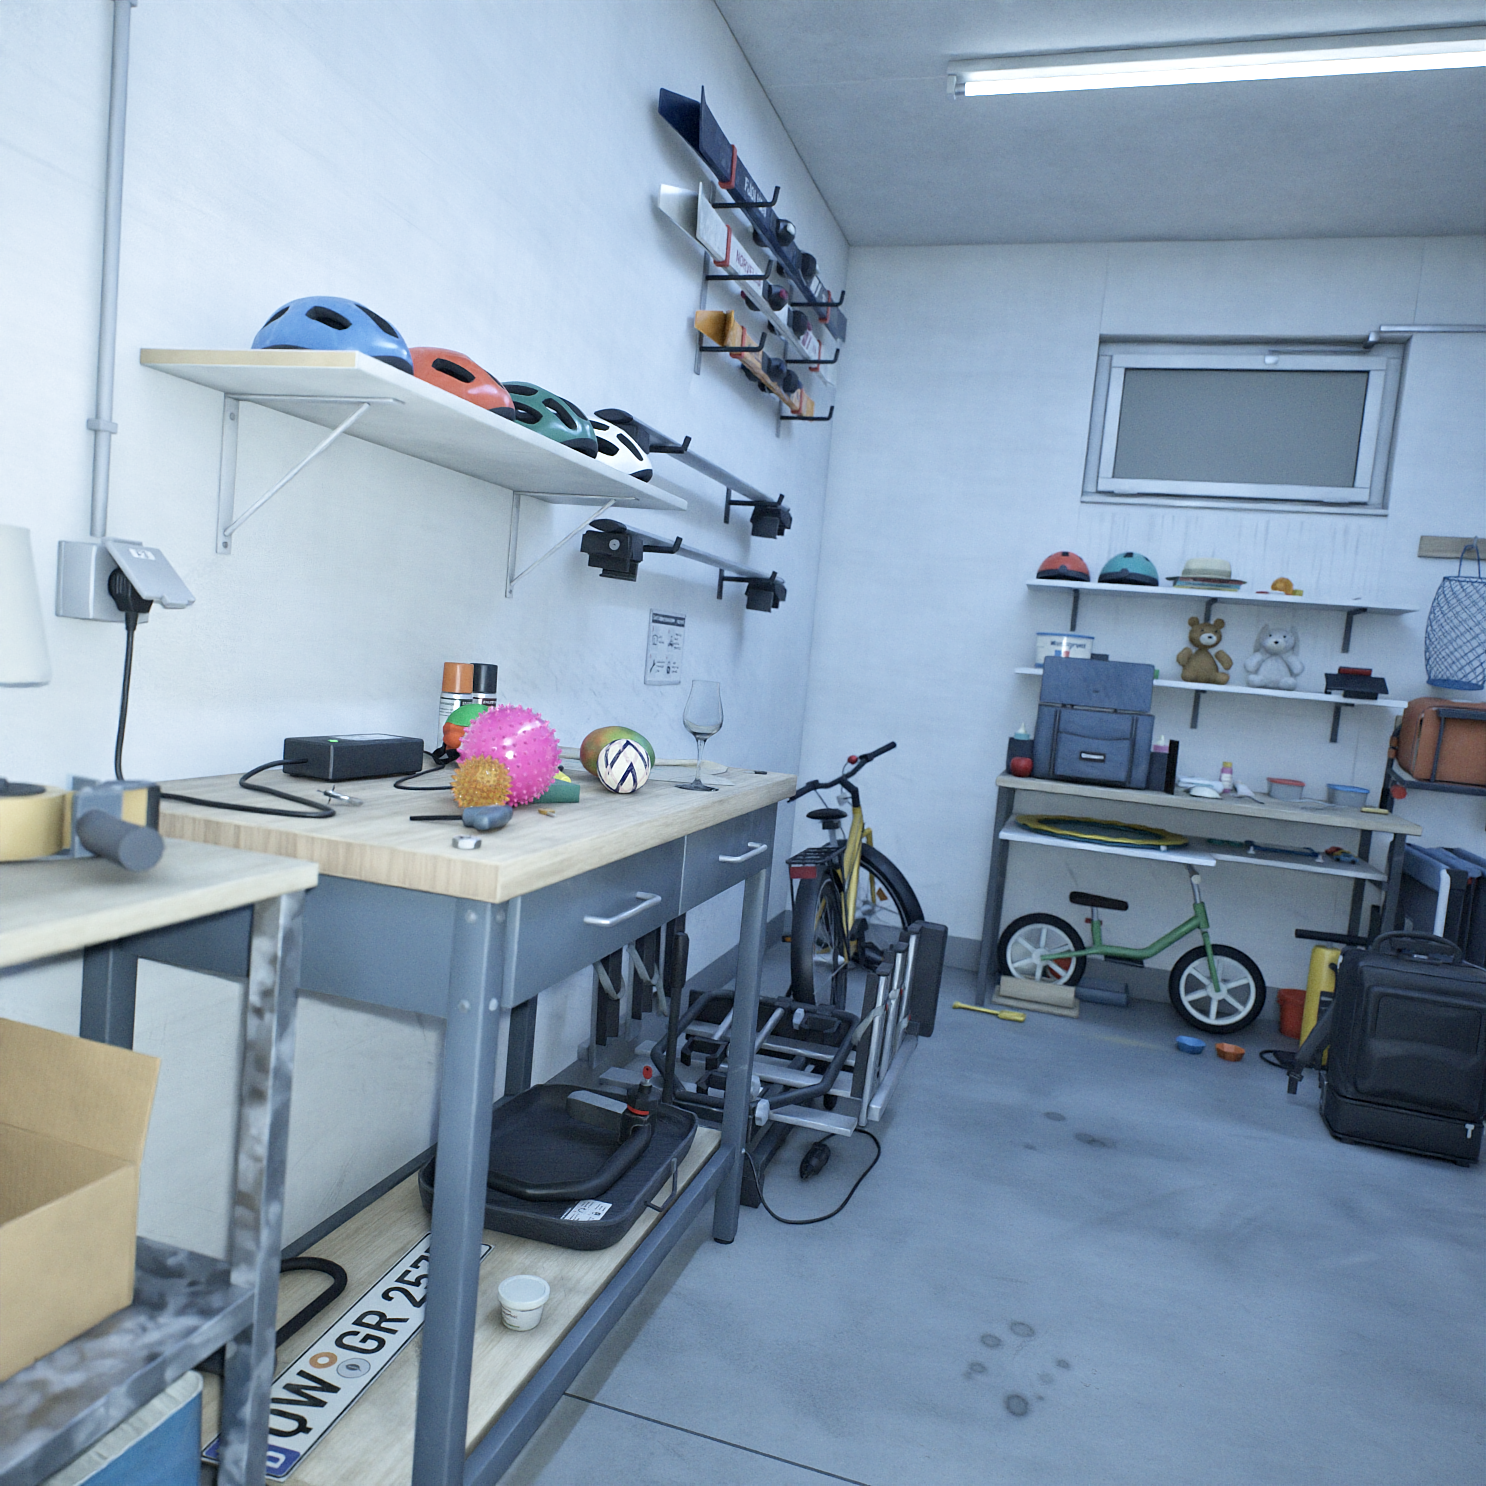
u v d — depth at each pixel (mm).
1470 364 3814
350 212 1632
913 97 3215
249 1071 1011
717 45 2888
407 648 1883
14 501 1184
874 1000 2378
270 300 1501
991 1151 2733
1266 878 4068
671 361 2827
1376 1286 2265
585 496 2110
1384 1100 2953
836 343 4374
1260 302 3992
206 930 1243
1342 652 3951
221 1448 1038
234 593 1496
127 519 1322
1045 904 4298
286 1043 1019
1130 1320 2059
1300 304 3955
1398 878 3524
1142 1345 1984
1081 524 4200
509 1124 2141
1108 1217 2450
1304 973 4045
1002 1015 3795
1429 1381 1960
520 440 1585
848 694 4486
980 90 3002
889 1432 1698
